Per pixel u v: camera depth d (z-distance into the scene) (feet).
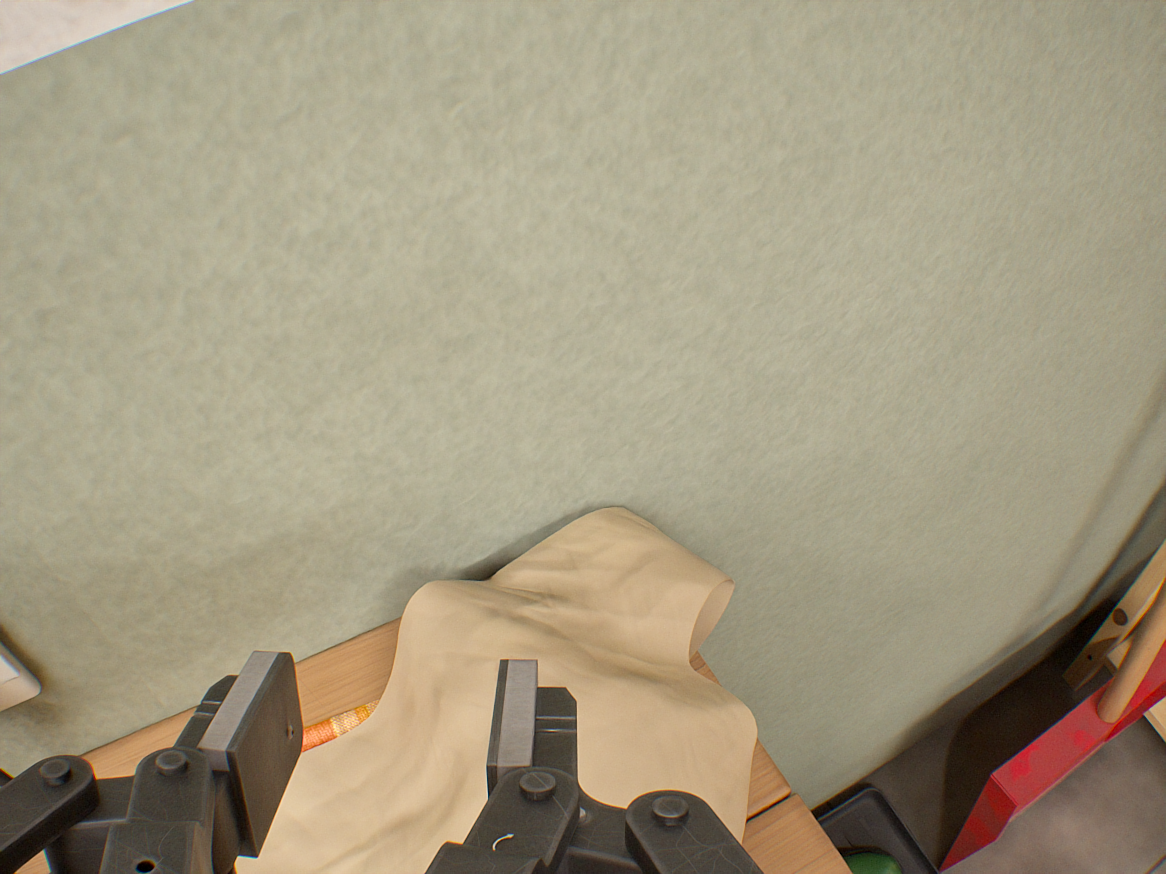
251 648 1.247
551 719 0.528
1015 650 3.962
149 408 0.896
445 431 1.143
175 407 0.913
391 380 1.042
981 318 1.613
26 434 0.832
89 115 0.660
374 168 0.844
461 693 1.099
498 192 0.934
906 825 3.870
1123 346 2.108
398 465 1.143
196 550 1.067
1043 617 3.806
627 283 1.118
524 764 0.460
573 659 1.104
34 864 1.100
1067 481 2.591
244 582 1.148
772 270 1.231
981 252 1.460
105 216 0.731
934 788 4.047
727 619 1.952
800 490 1.708
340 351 0.977
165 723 1.245
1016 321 1.695
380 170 0.848
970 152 1.259
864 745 3.591
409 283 0.961
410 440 1.124
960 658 3.409
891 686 3.112
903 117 1.139
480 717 1.075
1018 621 3.548
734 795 1.046
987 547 2.579
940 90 1.135
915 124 1.160
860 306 1.392
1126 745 4.080
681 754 1.042
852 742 3.429
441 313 1.011
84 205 0.712
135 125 0.689
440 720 1.123
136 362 0.851
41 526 0.917
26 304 0.742
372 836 1.118
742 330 1.291
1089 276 1.736
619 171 0.990
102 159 0.693
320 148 0.800
